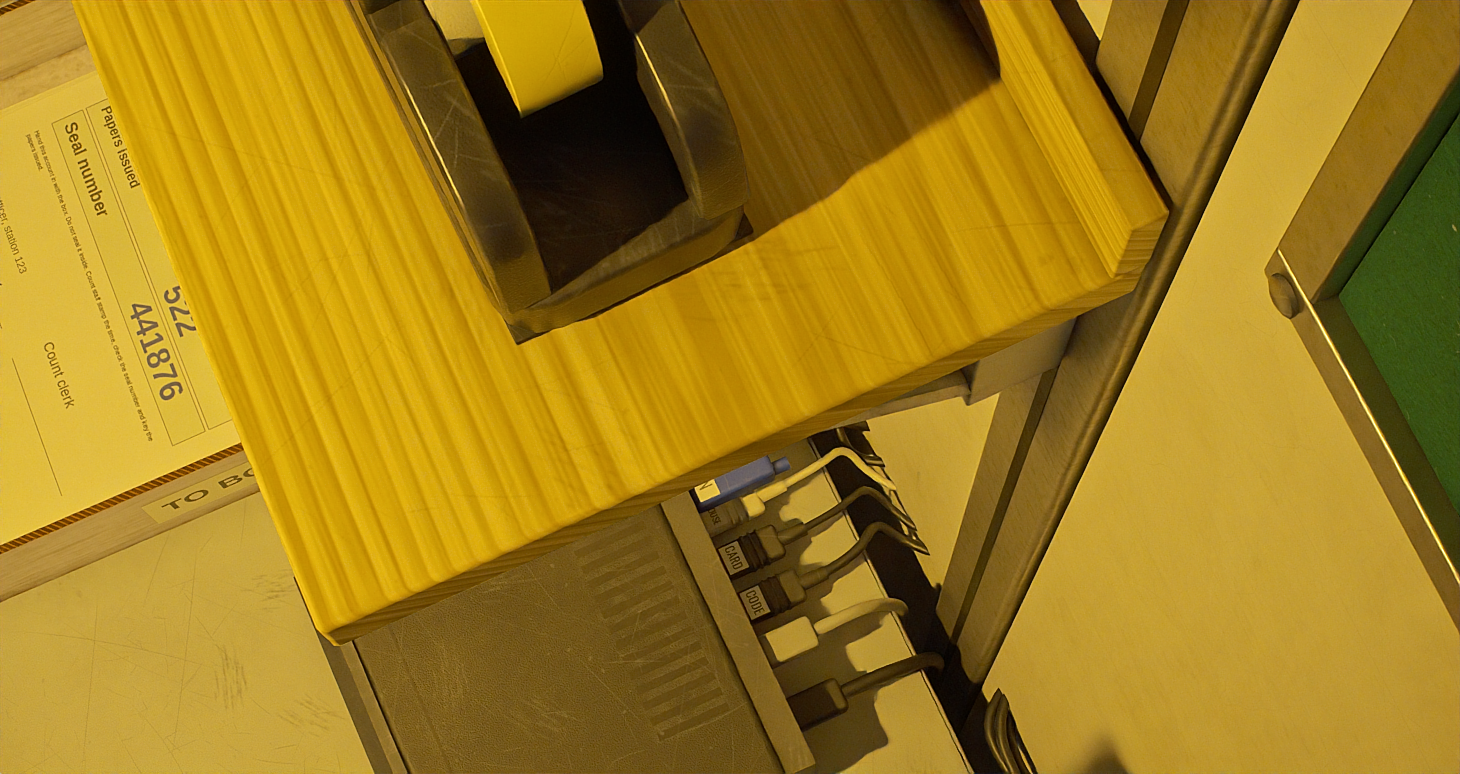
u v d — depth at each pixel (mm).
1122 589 674
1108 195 464
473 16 442
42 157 1063
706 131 450
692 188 464
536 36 431
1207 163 442
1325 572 483
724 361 486
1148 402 562
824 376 485
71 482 1015
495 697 931
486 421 483
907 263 492
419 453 481
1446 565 349
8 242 1050
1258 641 556
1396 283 335
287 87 507
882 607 961
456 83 440
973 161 498
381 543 476
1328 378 365
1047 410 652
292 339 490
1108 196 464
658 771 921
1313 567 489
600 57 443
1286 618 525
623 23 448
